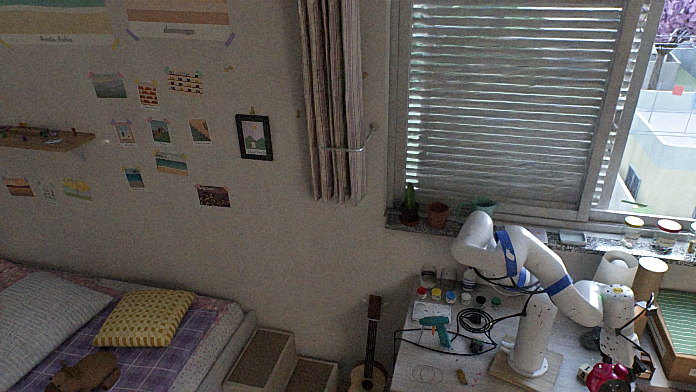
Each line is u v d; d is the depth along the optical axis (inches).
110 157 84.74
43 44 77.20
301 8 57.38
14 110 85.34
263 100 71.82
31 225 98.79
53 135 81.95
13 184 94.33
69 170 88.76
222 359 82.16
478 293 74.71
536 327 56.41
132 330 77.54
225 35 68.51
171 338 78.24
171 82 74.38
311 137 66.91
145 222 90.02
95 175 87.68
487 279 53.96
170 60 72.68
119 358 77.31
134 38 72.46
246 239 85.58
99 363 71.16
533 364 59.20
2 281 96.22
